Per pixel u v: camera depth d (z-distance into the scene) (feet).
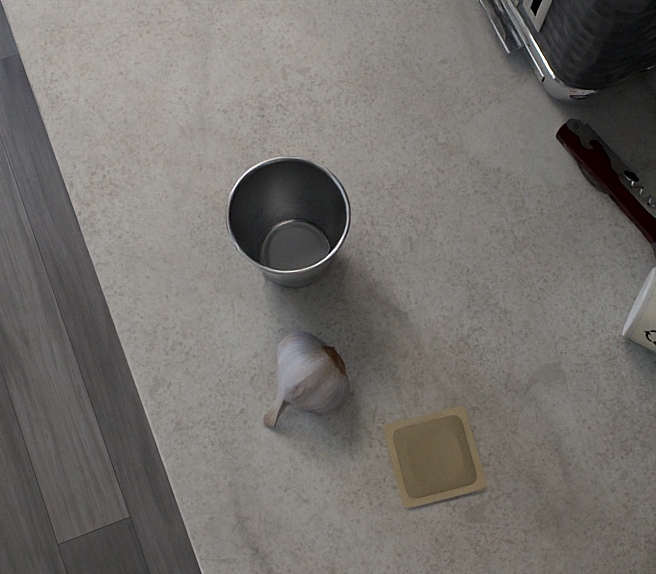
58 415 5.246
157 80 2.441
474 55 2.462
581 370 2.303
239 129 2.416
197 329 2.314
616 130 2.425
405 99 2.436
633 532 2.228
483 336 2.317
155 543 5.116
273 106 2.429
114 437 5.225
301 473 2.249
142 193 2.381
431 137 2.417
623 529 2.230
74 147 2.403
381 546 2.217
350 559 2.211
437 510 2.234
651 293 2.155
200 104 2.429
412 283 2.341
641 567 2.213
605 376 2.298
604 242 2.366
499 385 2.294
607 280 2.347
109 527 5.131
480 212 2.379
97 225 2.364
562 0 2.102
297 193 2.218
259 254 2.345
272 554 2.212
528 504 2.239
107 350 5.320
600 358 2.306
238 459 2.254
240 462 2.252
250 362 2.299
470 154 2.409
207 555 2.210
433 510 2.234
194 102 2.430
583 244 2.365
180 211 2.372
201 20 2.474
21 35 2.462
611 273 2.351
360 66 2.453
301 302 2.330
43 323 5.347
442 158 2.406
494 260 2.355
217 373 2.293
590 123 2.428
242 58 2.455
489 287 2.341
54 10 2.476
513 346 2.313
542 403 2.286
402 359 2.304
